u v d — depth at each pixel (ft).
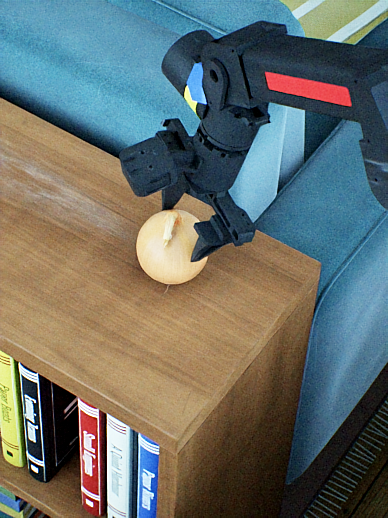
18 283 4.950
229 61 4.148
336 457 7.298
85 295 4.926
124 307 4.897
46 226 5.136
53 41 5.502
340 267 5.618
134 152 4.473
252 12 5.438
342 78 3.702
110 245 5.087
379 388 7.604
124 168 4.452
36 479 5.658
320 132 6.862
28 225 5.136
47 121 5.714
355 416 7.475
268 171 5.629
